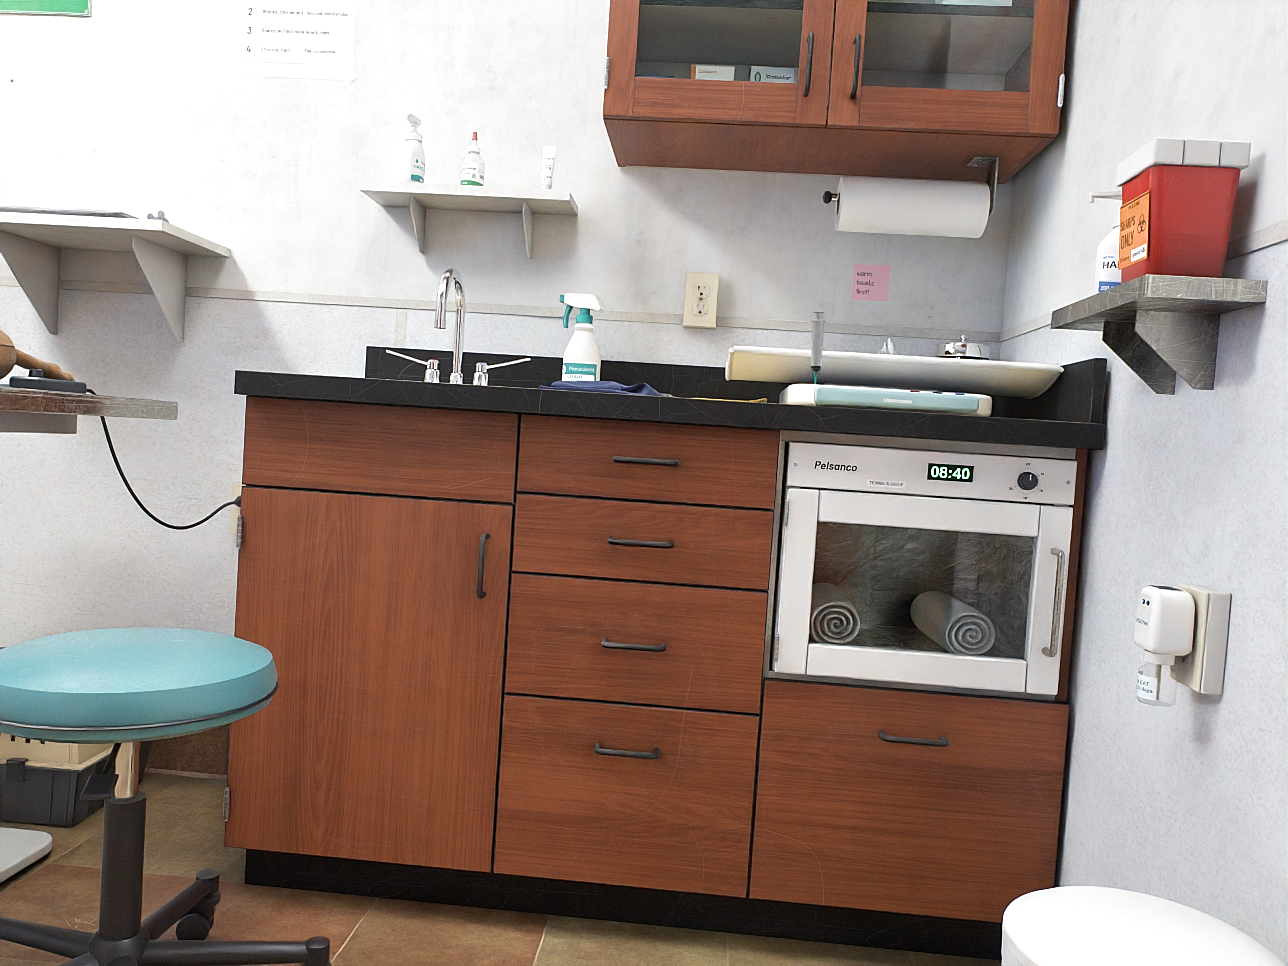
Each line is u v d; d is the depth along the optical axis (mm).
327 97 2184
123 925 1276
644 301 2149
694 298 2112
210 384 2228
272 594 1636
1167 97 1376
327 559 1627
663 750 1597
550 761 1612
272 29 2186
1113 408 1487
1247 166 1115
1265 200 1109
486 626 1611
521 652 1609
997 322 2095
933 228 1915
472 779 1623
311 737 1641
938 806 1568
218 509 2090
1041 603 1539
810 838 1585
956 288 2098
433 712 1623
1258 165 1129
